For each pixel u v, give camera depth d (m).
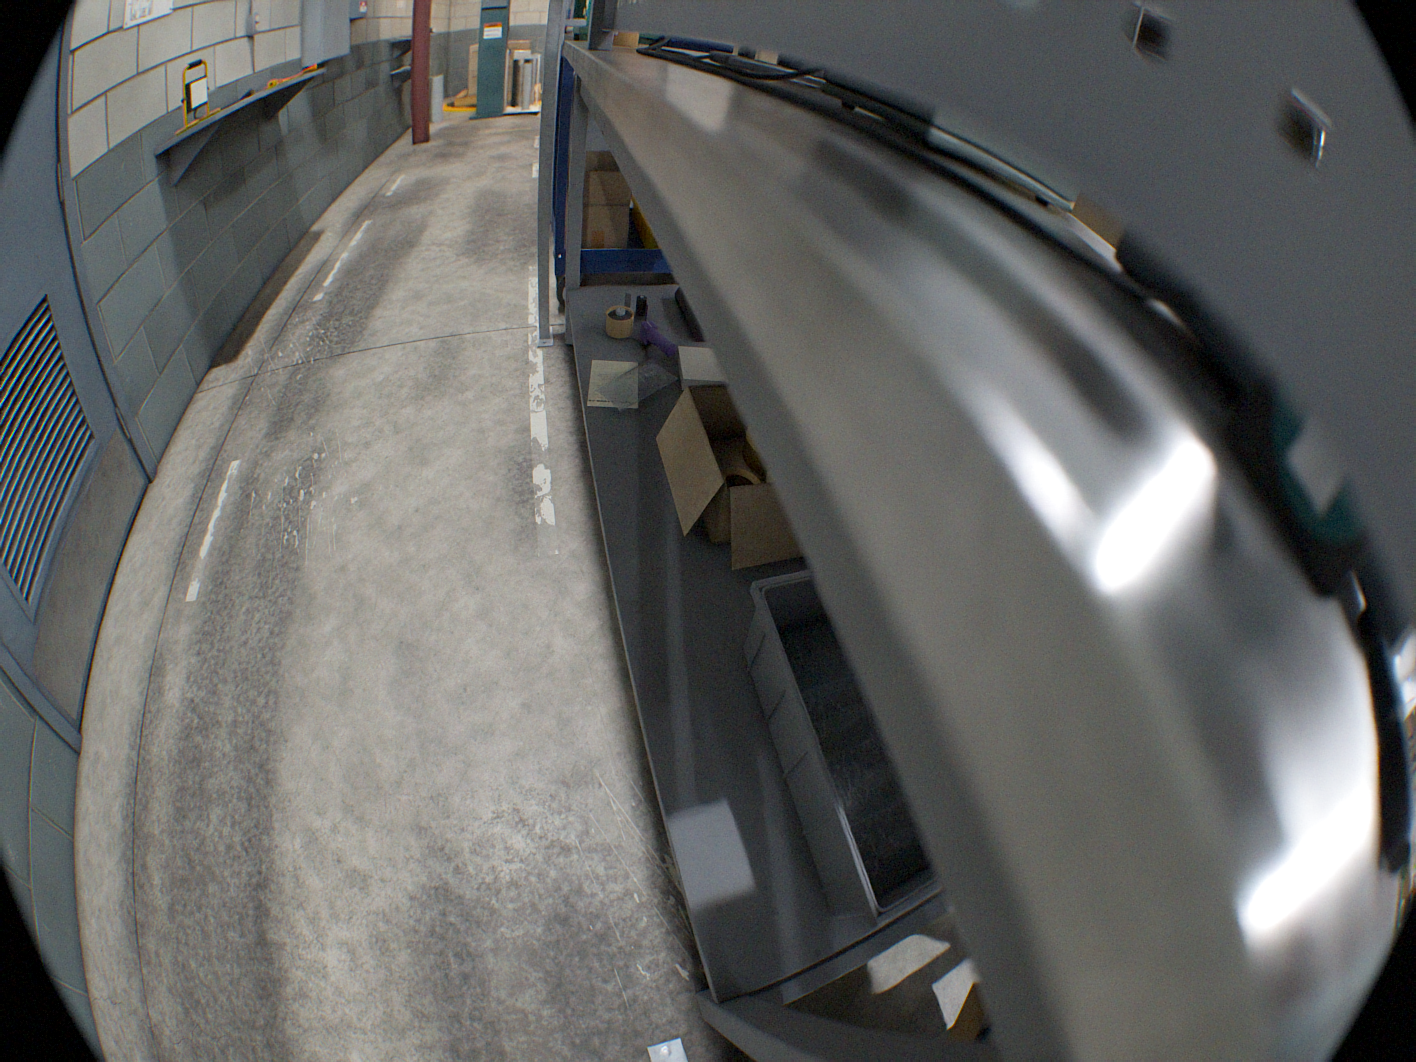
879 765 0.735
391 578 0.981
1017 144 0.072
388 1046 0.423
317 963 0.461
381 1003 0.470
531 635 0.986
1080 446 0.064
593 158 1.730
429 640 0.920
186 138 0.692
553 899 0.684
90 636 0.488
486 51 3.832
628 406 1.173
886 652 0.174
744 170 0.126
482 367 1.498
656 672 0.781
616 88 0.302
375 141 3.069
